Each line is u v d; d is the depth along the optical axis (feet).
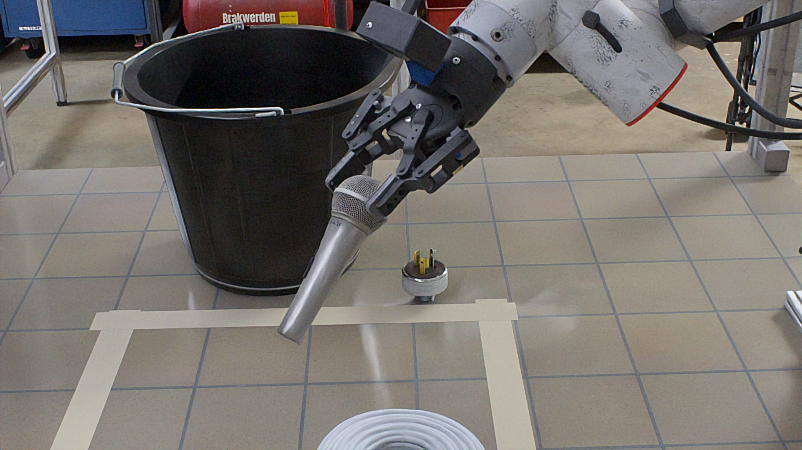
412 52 2.914
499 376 3.961
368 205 3.033
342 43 4.726
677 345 4.114
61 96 13.706
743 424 3.693
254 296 4.480
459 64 3.098
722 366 3.989
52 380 3.988
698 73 14.399
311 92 4.882
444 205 5.171
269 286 4.431
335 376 3.981
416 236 4.907
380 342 4.169
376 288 4.518
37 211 5.194
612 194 5.241
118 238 4.941
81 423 3.762
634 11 3.349
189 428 3.730
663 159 5.581
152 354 4.125
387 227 4.987
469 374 3.977
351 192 3.079
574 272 4.603
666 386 3.890
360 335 4.214
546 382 3.925
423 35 2.916
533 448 3.605
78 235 4.973
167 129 4.126
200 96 4.779
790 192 5.225
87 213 5.166
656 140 12.502
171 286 4.562
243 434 3.697
